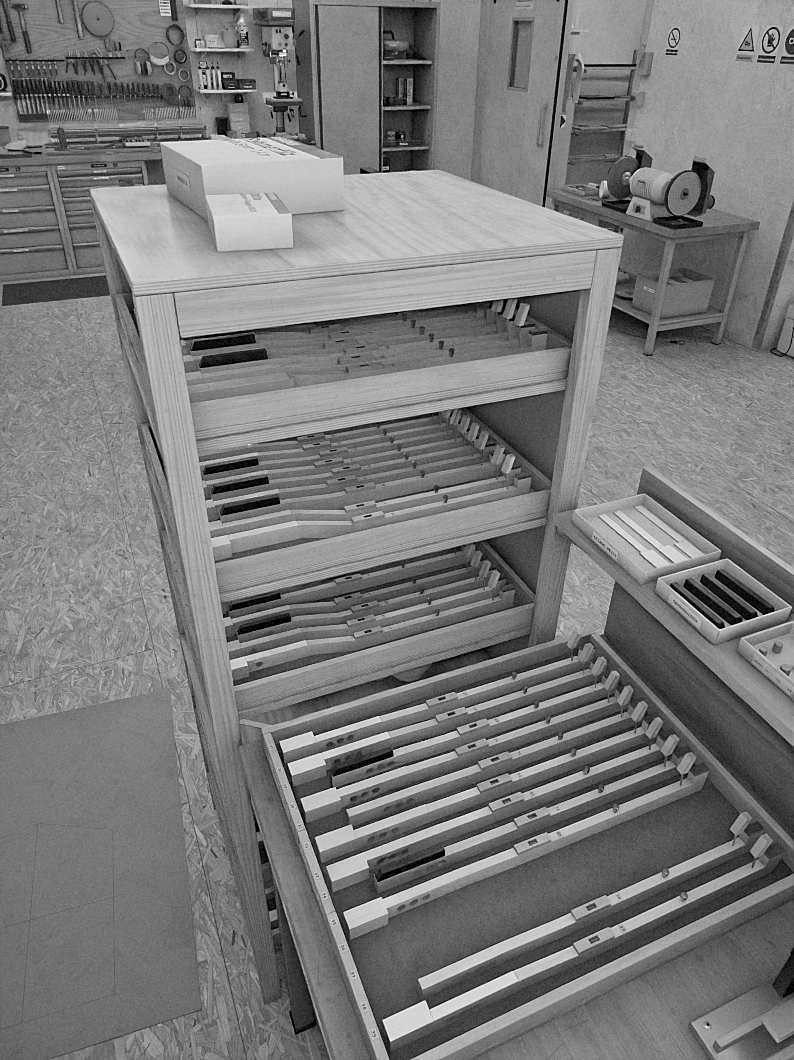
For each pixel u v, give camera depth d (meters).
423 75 7.049
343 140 6.842
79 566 2.961
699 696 1.177
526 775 1.079
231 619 1.318
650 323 4.860
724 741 1.146
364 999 0.821
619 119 8.323
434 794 1.071
